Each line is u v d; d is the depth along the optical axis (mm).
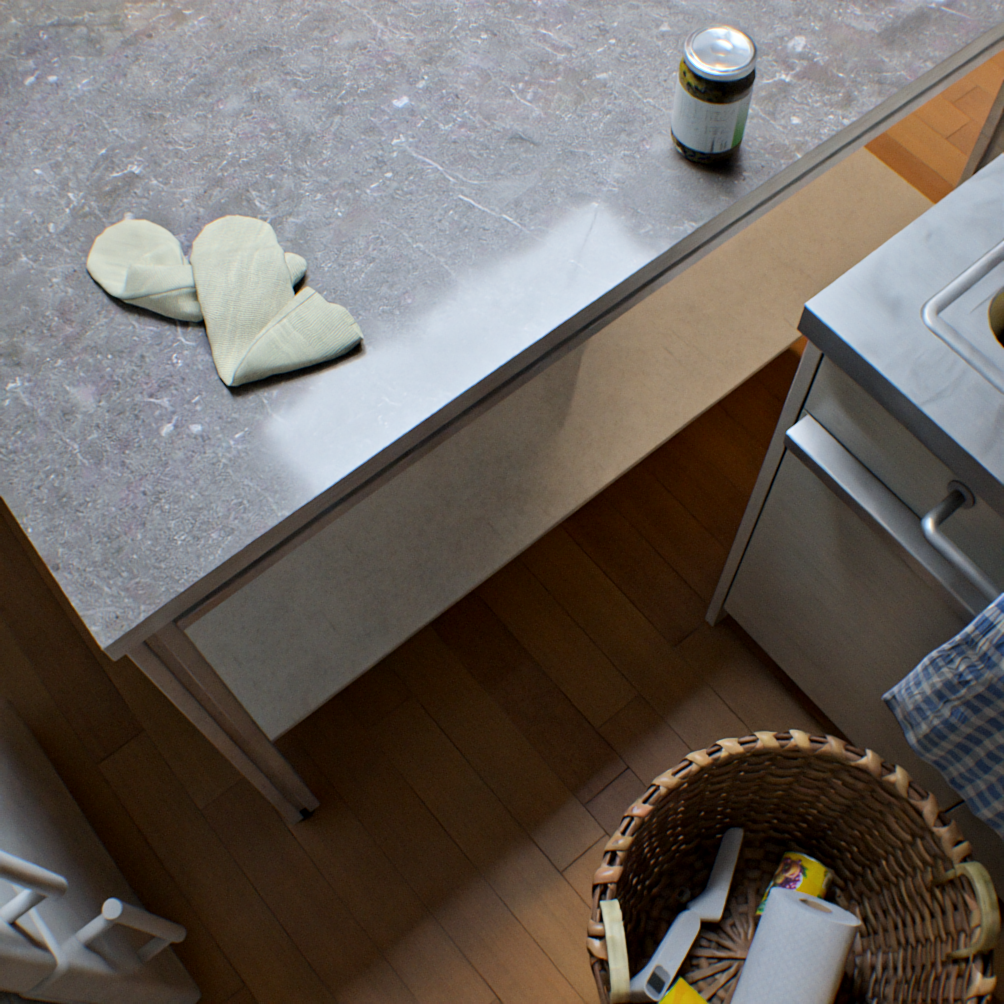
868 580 1307
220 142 1152
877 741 1550
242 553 961
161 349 1042
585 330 1120
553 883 1636
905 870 1479
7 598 1838
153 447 998
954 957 1348
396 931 1609
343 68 1195
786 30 1214
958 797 1446
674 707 1747
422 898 1629
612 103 1167
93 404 1018
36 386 1028
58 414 1014
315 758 1720
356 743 1729
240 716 1234
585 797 1690
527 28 1218
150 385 1025
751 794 1687
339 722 1744
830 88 1175
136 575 945
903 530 1141
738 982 1468
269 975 1584
